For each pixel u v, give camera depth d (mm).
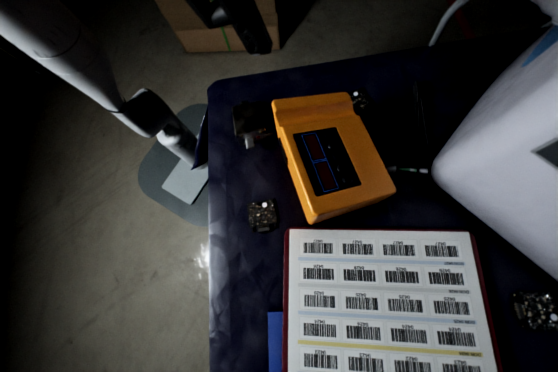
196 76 1301
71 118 1311
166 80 1316
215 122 324
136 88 1323
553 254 199
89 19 1537
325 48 1260
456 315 219
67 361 947
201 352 904
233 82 340
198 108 872
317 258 247
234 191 291
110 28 1490
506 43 310
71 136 1275
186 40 1274
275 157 298
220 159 307
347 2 1337
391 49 1212
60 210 1150
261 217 275
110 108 413
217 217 284
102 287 1018
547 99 144
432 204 261
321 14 1332
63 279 1048
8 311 1033
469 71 304
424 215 259
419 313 223
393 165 266
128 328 958
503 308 226
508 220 211
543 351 214
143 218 1091
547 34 229
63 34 283
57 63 302
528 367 212
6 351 984
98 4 1571
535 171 161
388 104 303
